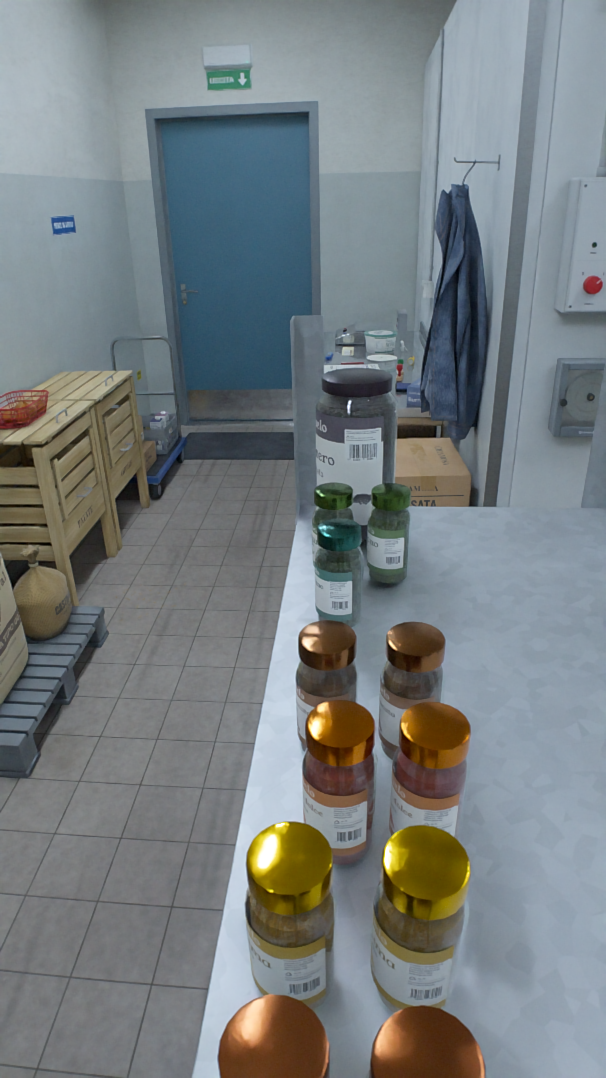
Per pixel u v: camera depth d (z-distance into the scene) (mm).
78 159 3874
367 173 4495
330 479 731
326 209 4618
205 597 3054
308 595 677
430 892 276
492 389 2057
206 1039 314
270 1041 226
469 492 2259
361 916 370
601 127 1677
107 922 1664
